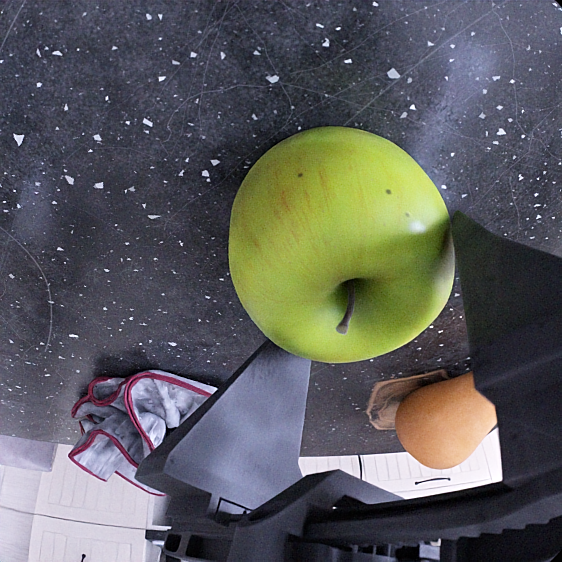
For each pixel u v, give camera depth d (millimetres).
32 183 147
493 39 110
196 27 108
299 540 71
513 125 135
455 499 62
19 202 153
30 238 169
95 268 186
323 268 97
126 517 1255
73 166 143
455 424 248
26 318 215
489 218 171
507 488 55
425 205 98
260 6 105
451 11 104
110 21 104
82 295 201
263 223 103
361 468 1459
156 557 1388
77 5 98
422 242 96
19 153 136
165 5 102
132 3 101
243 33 111
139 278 193
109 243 174
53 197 153
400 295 110
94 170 145
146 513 1278
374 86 125
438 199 104
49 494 1254
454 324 235
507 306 51
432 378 289
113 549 1165
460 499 61
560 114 129
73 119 128
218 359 253
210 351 245
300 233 97
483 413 246
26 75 113
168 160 144
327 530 65
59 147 136
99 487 1313
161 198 157
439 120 135
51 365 257
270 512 71
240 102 129
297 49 115
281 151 114
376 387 293
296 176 102
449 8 104
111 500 1287
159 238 174
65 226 165
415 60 118
